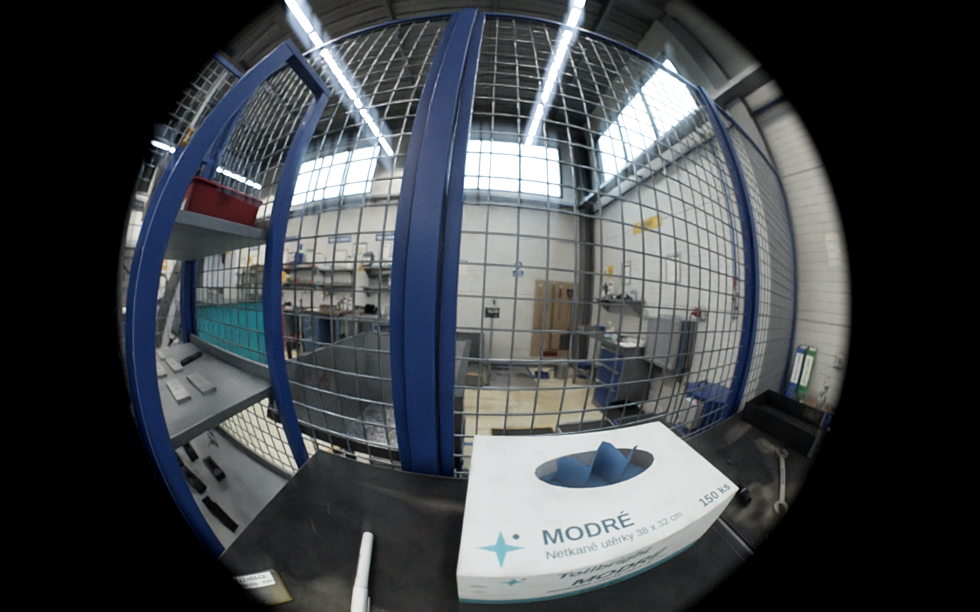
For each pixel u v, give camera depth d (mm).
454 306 337
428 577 126
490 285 3974
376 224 3855
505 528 136
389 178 330
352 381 1372
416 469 343
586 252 3854
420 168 310
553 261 3967
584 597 80
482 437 292
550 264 3970
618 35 1084
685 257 1654
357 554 133
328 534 147
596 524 125
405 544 174
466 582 85
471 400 2682
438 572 136
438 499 275
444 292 336
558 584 84
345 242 3859
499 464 233
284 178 269
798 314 394
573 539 114
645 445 233
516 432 1227
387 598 78
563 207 3856
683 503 107
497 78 2580
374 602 66
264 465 323
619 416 1803
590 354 3762
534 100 3089
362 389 1514
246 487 212
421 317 325
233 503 137
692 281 1572
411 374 330
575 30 296
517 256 347
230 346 1362
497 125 3651
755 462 143
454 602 91
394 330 338
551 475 238
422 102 311
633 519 117
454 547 182
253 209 242
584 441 271
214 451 230
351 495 240
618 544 94
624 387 2045
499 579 83
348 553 129
